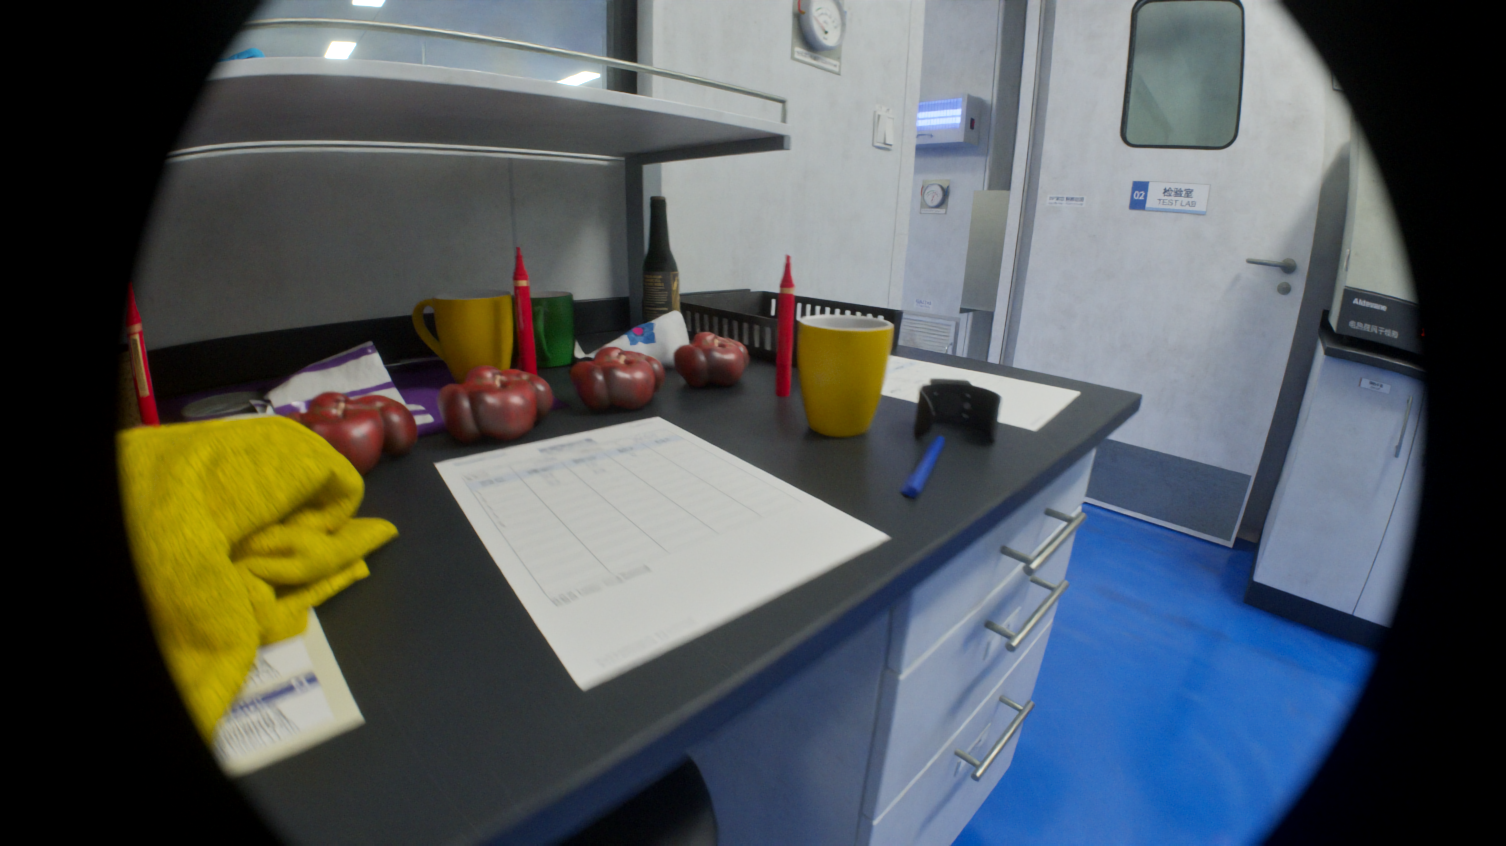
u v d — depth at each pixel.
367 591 0.287
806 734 0.601
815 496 0.419
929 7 2.842
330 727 0.200
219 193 0.595
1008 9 2.609
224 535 0.215
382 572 0.305
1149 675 1.356
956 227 3.023
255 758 0.177
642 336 0.774
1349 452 1.322
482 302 0.617
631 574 0.318
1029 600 0.739
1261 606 1.592
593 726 0.217
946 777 0.696
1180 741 1.148
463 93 0.455
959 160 2.930
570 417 0.570
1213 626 1.530
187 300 0.598
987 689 0.711
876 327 0.556
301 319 0.703
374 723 0.207
